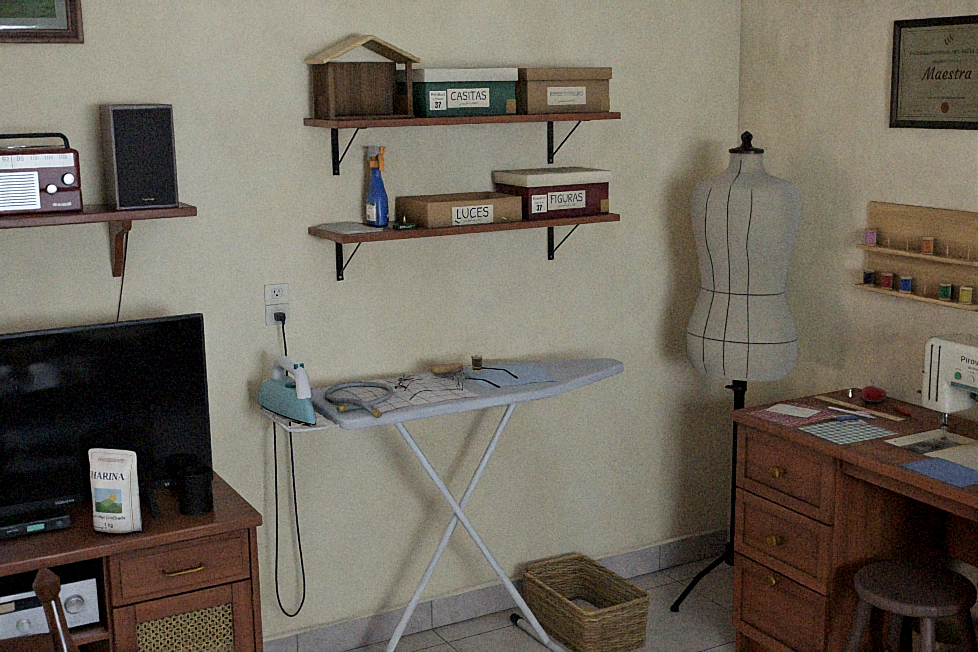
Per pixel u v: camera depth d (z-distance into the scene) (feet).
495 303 12.275
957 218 10.925
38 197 9.411
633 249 13.013
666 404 13.599
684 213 13.272
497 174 11.834
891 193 11.625
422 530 12.299
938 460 9.854
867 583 9.973
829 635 10.729
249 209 10.845
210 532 9.566
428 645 12.181
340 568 11.908
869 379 12.133
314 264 11.239
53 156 9.410
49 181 9.430
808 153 12.531
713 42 13.076
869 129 11.778
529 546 12.993
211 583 9.692
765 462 11.169
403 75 11.019
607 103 11.663
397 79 11.138
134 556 9.341
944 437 10.318
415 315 11.848
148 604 9.461
